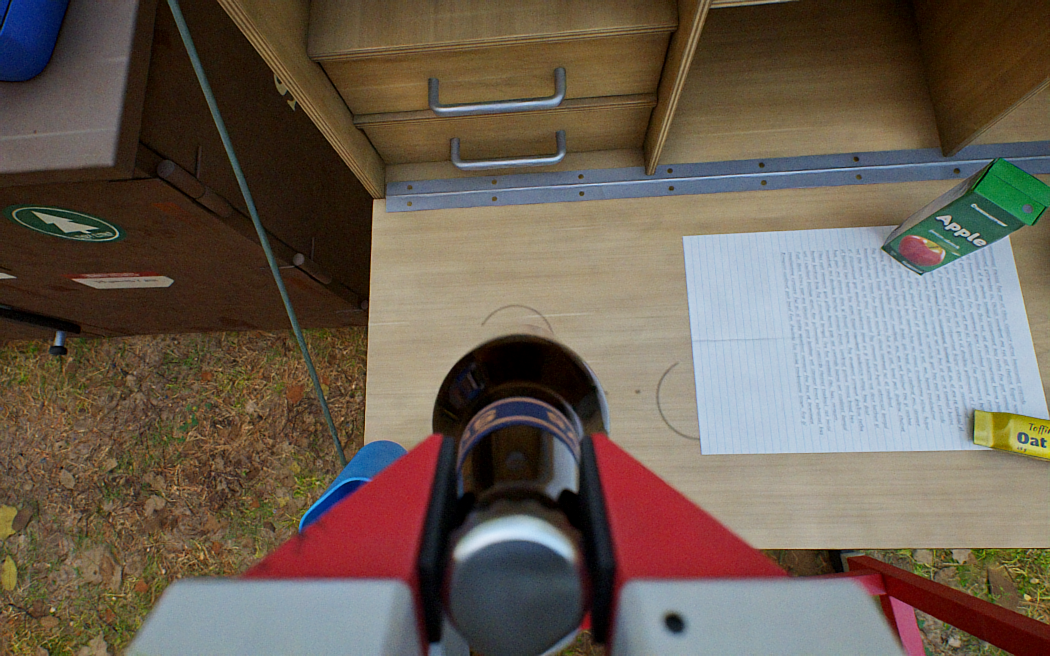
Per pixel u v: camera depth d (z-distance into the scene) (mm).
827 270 499
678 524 72
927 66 528
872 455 463
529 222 536
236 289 838
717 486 469
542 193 540
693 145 537
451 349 516
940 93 511
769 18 558
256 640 54
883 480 458
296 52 378
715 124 539
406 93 448
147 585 1199
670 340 499
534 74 428
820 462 466
